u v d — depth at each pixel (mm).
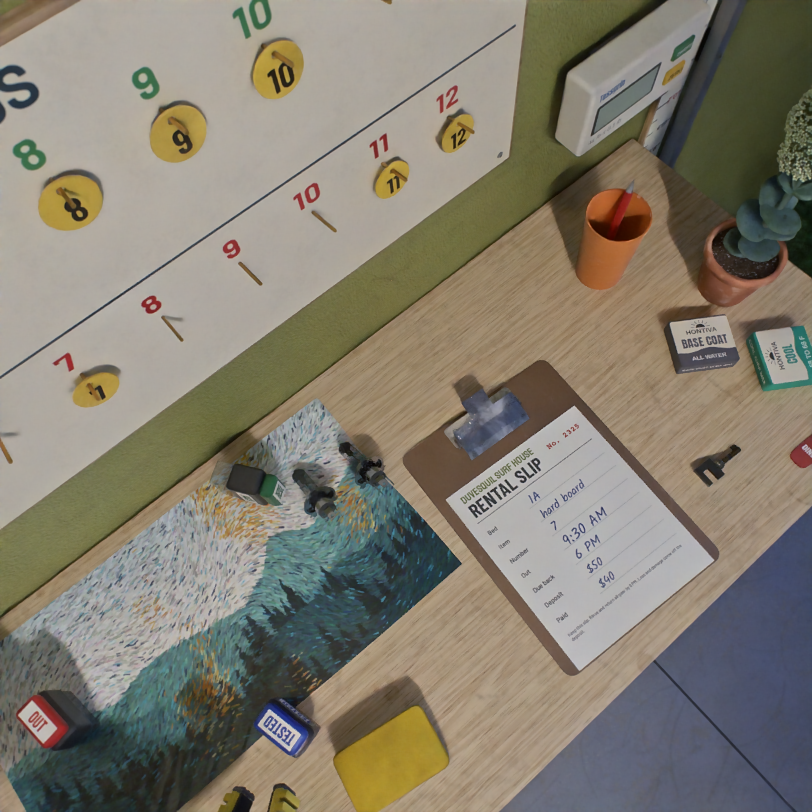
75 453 630
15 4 345
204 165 483
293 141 524
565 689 732
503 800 698
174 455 783
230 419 809
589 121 725
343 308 794
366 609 769
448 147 643
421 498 811
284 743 656
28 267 448
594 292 898
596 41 736
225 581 786
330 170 577
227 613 774
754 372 849
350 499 814
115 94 400
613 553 774
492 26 581
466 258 917
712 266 816
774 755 1501
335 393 863
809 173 636
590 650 739
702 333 844
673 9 722
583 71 697
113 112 407
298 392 866
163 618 775
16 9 343
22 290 458
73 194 413
